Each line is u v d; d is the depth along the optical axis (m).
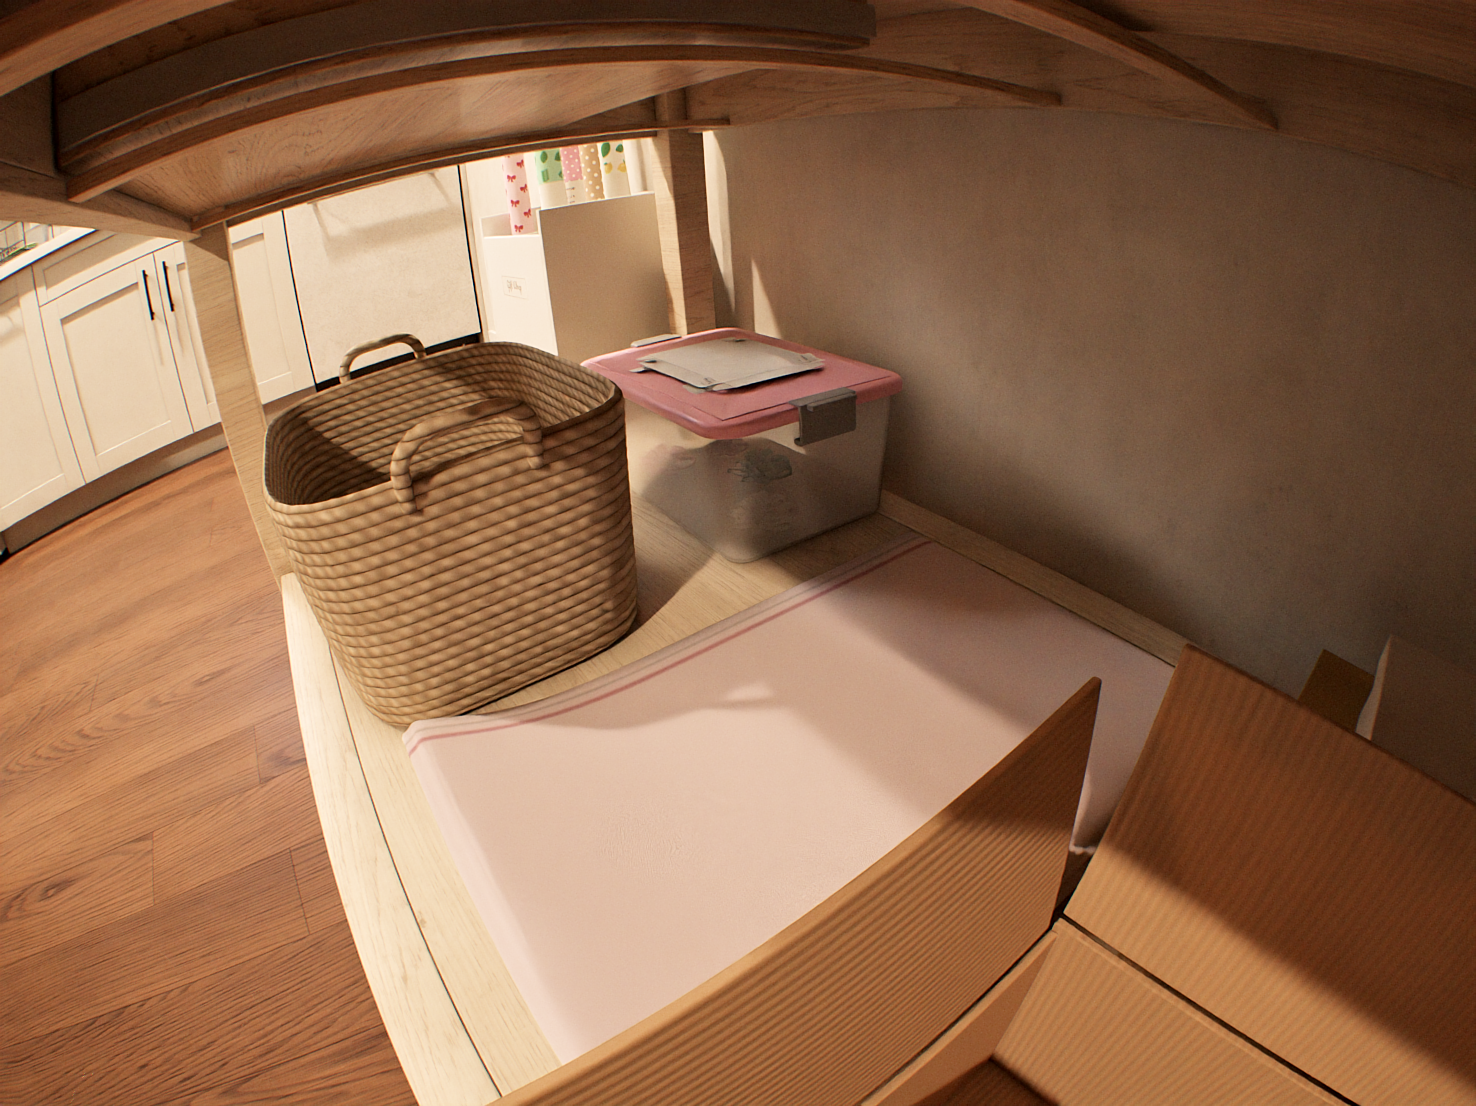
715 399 0.722
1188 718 0.186
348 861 0.443
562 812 0.434
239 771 0.710
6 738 0.709
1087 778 0.433
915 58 0.571
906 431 0.905
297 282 1.796
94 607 1.078
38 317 1.224
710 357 0.847
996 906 0.188
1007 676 0.547
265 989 0.468
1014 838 0.178
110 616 1.041
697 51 0.309
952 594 0.646
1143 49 0.225
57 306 1.262
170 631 0.985
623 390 0.795
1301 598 0.536
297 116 0.220
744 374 0.775
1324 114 0.307
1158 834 0.199
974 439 0.817
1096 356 0.641
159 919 0.506
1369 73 0.259
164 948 0.477
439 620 0.520
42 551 1.398
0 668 0.885
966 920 0.177
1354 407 0.436
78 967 0.419
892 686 0.549
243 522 1.354
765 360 0.820
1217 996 0.183
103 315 1.399
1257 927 0.171
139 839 0.594
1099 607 0.660
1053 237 0.622
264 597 1.064
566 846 0.407
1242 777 0.174
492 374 0.825
